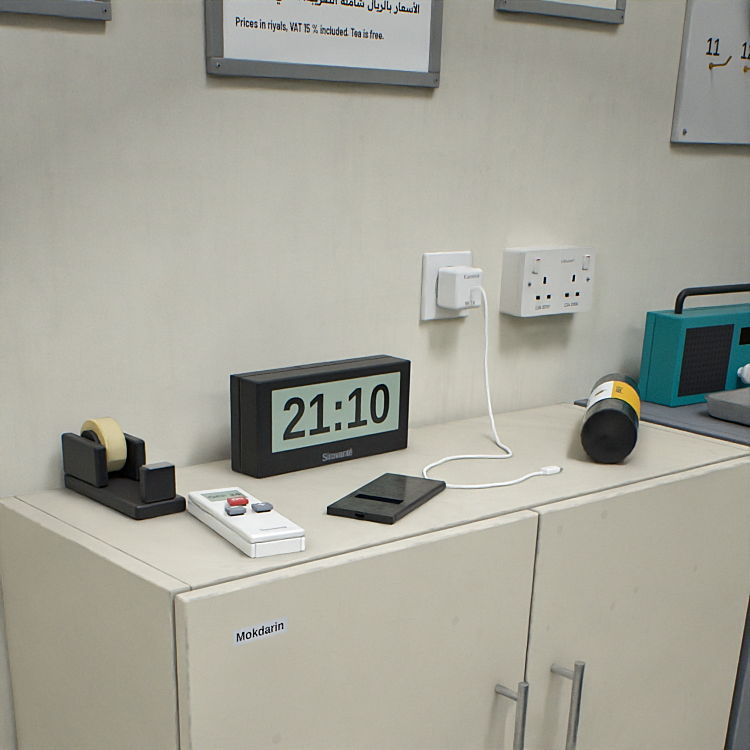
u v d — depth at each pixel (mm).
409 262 1574
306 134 1411
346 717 1235
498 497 1367
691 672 1652
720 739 1769
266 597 1113
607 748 1577
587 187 1744
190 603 1058
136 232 1312
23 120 1195
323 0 1361
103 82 1235
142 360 1368
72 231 1265
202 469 1428
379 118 1470
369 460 1493
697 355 1831
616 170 1772
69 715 1285
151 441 1410
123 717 1193
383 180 1504
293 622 1145
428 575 1246
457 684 1334
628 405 1536
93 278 1297
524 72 1596
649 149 1803
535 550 1352
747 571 1661
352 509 1273
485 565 1299
